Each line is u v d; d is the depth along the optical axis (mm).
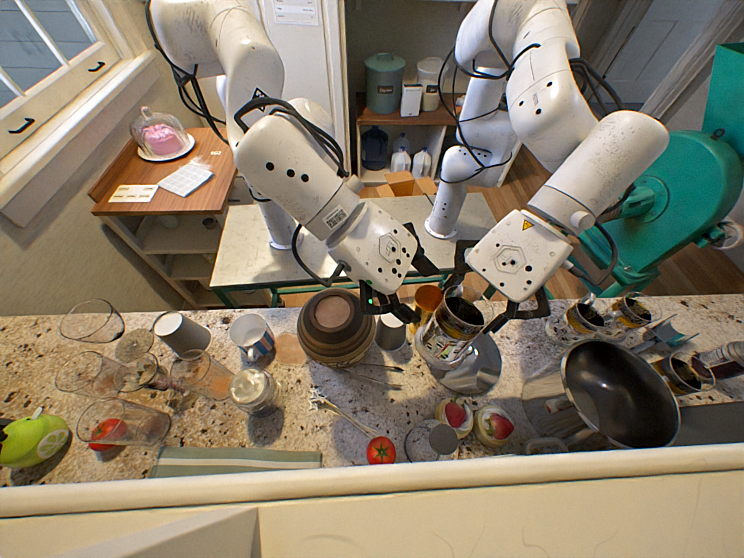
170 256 1430
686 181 1169
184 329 607
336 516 138
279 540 133
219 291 913
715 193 1095
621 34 2996
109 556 61
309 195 303
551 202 340
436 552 132
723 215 1132
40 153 852
